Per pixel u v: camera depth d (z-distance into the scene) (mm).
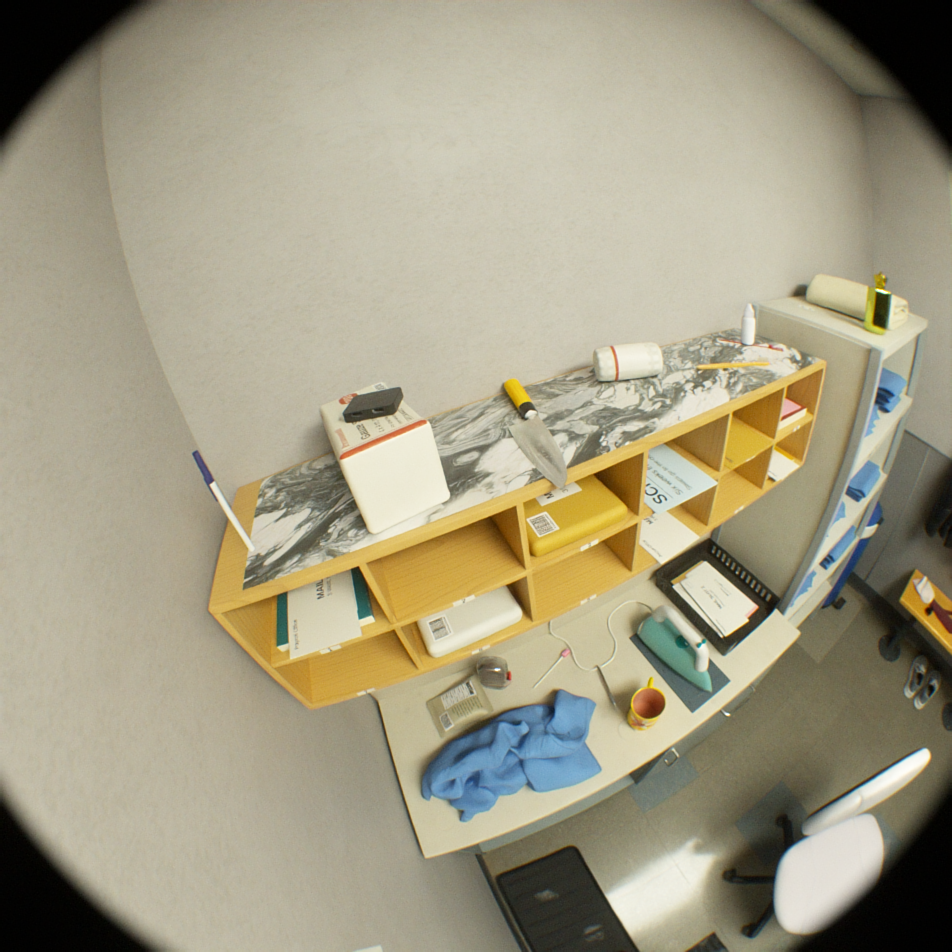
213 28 215
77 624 185
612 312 691
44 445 196
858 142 642
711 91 485
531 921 808
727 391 554
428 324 591
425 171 470
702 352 704
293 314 510
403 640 507
